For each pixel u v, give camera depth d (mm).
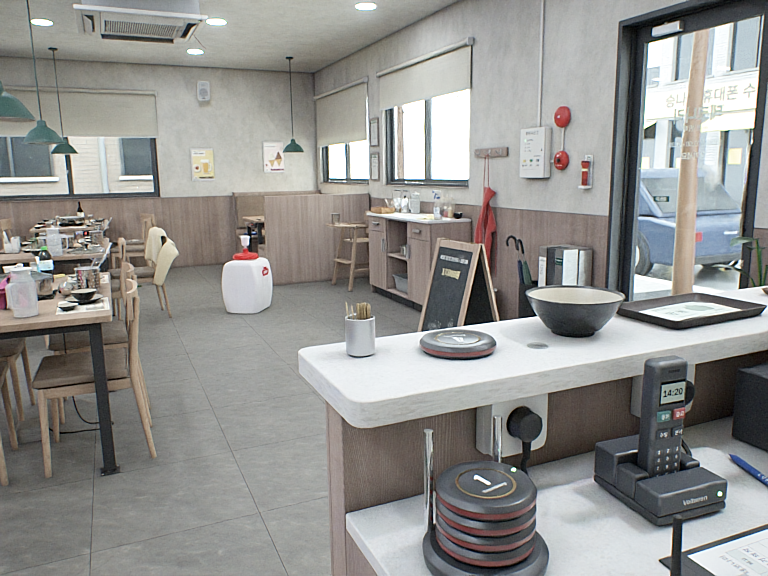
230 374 4073
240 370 4153
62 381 2667
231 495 2539
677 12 3443
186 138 8573
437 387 659
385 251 6277
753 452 847
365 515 706
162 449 2974
